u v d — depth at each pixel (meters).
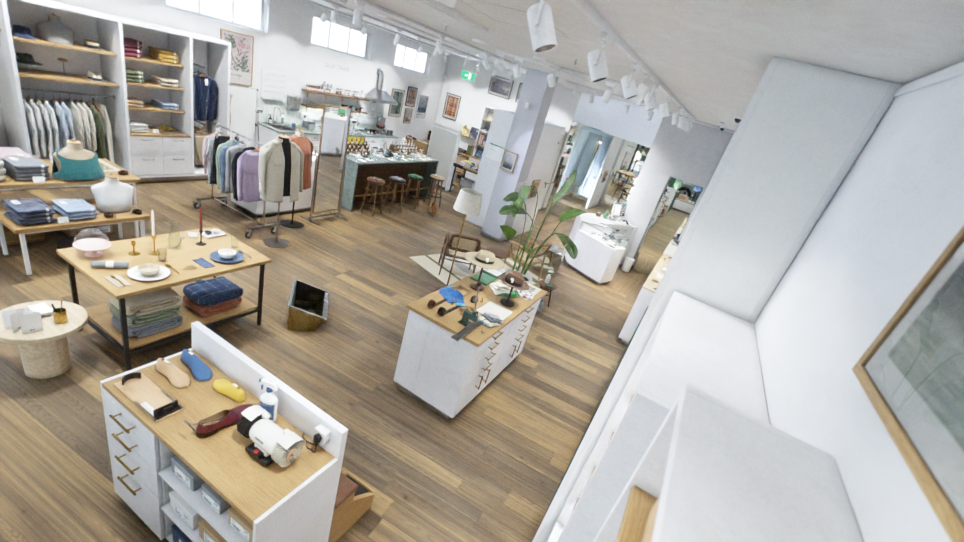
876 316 0.991
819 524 0.697
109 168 5.069
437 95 12.997
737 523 0.652
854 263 1.253
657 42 2.177
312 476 2.104
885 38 1.201
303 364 4.136
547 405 4.576
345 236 7.066
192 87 6.778
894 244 1.074
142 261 3.593
